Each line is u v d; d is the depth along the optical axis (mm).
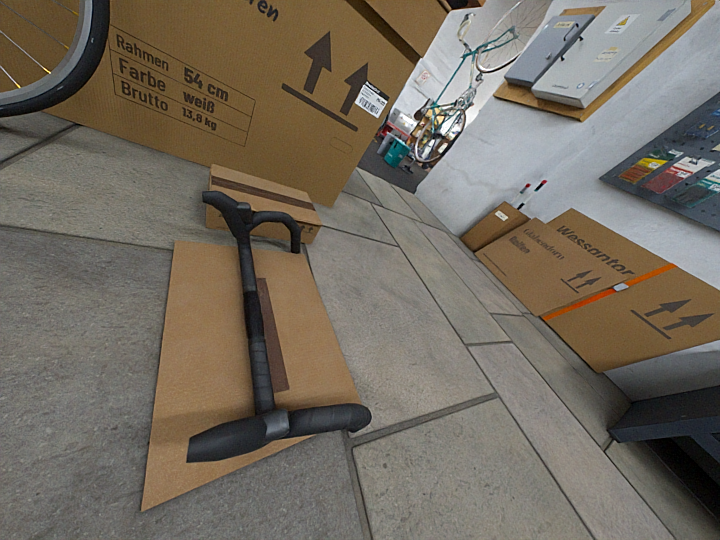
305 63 618
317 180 902
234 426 188
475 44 4623
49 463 225
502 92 1694
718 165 1027
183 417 289
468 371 659
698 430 659
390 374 512
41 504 208
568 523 461
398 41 628
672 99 1190
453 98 5878
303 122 729
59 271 344
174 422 282
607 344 1148
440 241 1526
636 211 1230
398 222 1368
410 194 2222
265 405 319
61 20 473
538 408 697
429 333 700
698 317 982
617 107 1267
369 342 551
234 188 582
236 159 768
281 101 672
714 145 1045
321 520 289
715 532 682
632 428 755
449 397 549
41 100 443
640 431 741
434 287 956
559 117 1390
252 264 502
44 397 252
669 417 741
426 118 6135
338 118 744
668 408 837
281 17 542
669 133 1159
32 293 311
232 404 324
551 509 465
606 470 642
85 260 373
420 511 350
